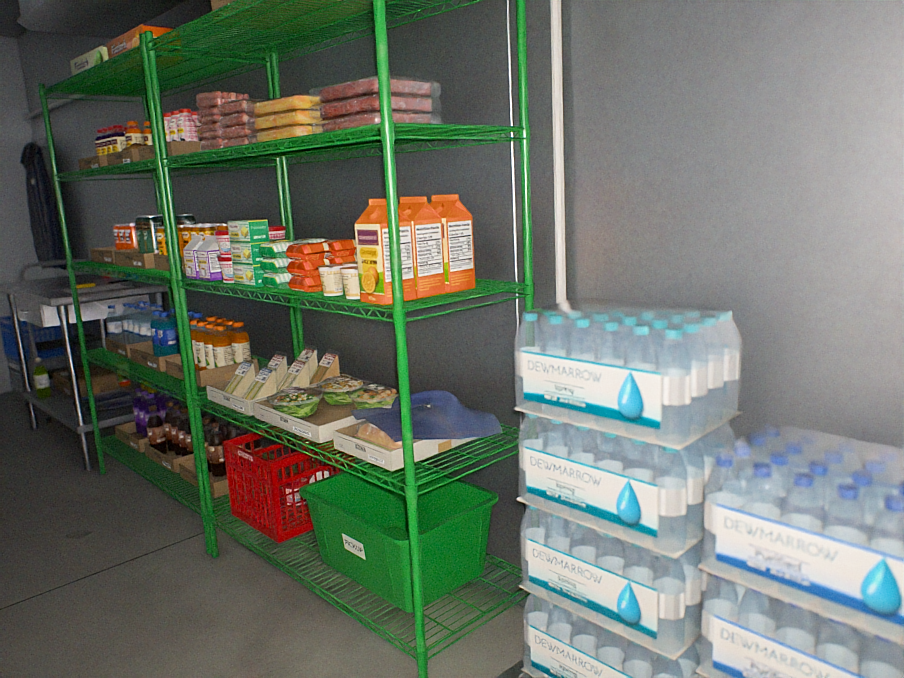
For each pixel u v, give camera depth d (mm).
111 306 3340
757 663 1210
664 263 1672
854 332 1401
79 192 4584
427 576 1932
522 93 1792
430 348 2340
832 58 1344
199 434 2543
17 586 2514
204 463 2567
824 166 1387
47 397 4058
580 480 1424
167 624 2245
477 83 1991
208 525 2617
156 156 2378
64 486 3387
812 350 1465
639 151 1668
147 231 2981
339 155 2511
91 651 2128
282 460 2325
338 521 2063
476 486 2139
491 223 2046
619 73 1669
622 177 1712
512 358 2080
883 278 1348
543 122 1851
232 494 2555
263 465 2329
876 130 1313
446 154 2128
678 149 1597
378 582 1995
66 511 3109
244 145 1960
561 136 1780
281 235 2313
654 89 1613
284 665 2022
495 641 2082
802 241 1441
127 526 2937
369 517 2357
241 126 2116
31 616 2326
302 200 2732
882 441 1399
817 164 1396
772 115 1440
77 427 3492
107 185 4201
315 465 2901
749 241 1519
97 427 3466
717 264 1579
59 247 4859
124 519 3003
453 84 2057
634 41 1628
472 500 2139
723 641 1250
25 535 2901
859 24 1303
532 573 1567
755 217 1501
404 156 2265
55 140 4748
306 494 2142
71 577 2557
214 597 2384
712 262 1587
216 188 3221
